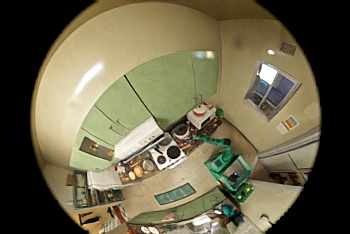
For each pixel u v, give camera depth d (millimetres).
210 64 499
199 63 445
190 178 1368
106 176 598
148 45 343
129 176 916
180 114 767
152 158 1139
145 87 384
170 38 359
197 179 1301
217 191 713
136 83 332
